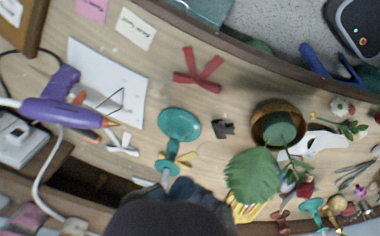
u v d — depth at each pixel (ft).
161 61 0.881
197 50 0.983
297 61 4.335
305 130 1.229
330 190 1.786
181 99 0.964
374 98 1.706
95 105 0.625
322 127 1.508
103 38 0.670
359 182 1.992
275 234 1.336
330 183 1.748
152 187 0.218
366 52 4.107
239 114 1.165
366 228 1.933
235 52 1.094
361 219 2.066
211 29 1.078
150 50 0.840
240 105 1.160
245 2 3.600
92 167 0.568
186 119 0.964
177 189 0.284
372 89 4.277
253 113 1.212
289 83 1.296
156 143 0.884
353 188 1.977
